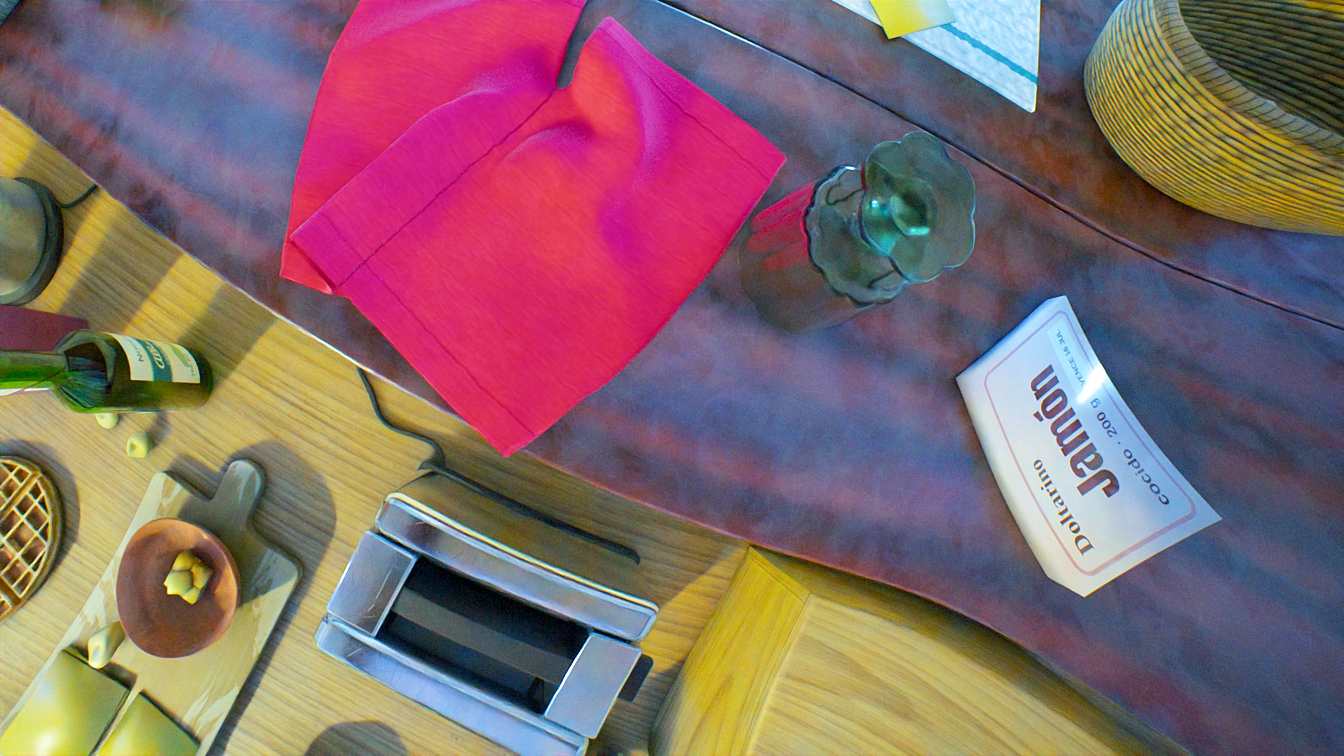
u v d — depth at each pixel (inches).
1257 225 16.05
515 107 17.01
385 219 15.28
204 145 17.18
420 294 15.73
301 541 21.71
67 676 18.69
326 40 18.30
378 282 15.53
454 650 16.23
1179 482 13.11
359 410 23.75
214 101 17.65
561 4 18.17
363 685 19.60
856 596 16.87
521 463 23.19
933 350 15.33
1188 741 12.17
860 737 13.71
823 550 13.57
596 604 15.34
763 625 16.75
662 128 17.03
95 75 17.98
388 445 23.31
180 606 19.31
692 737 16.36
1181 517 12.85
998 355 14.36
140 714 18.40
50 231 24.91
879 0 18.71
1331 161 12.72
